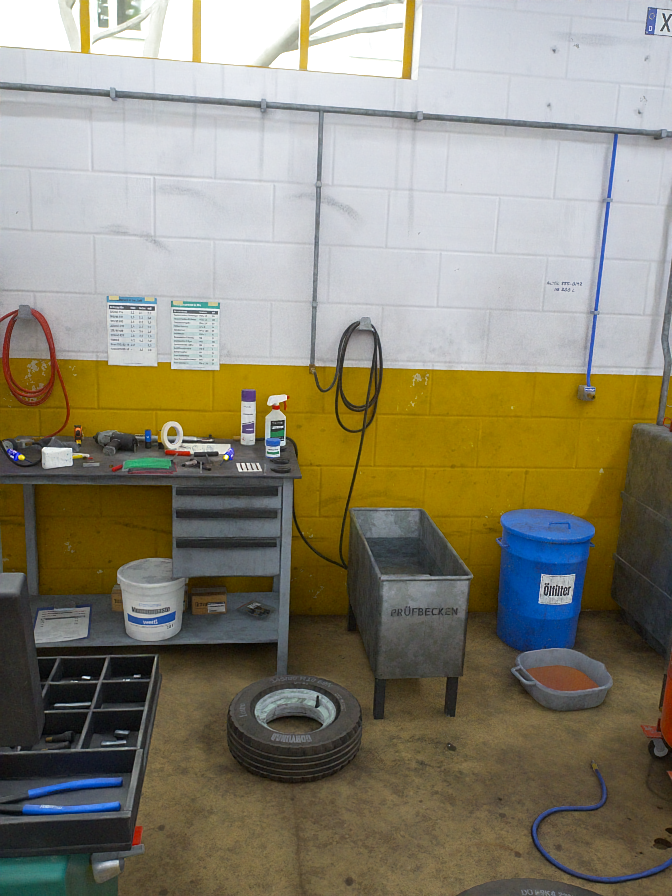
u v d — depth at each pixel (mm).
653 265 3612
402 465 3673
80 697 1517
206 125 3226
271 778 2551
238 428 3530
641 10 3349
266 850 2264
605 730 2938
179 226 3302
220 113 3223
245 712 2693
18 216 3211
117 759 1315
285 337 3466
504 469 3745
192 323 3395
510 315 3577
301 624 3682
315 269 3362
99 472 2887
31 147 3159
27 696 1046
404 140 3342
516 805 2503
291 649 3441
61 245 3258
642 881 2213
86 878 1301
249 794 2497
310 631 3616
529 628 3475
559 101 3390
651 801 2552
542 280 3560
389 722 2926
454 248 3474
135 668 1625
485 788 2579
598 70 3382
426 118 3281
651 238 3582
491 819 2434
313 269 3367
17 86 3051
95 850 1162
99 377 3399
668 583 3375
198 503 2980
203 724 2860
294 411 3546
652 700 3161
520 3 3278
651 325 3677
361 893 2125
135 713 1431
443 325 3547
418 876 2194
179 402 3469
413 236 3439
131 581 3059
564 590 3418
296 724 2886
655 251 3598
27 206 3207
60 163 3186
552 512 3630
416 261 3465
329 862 2230
